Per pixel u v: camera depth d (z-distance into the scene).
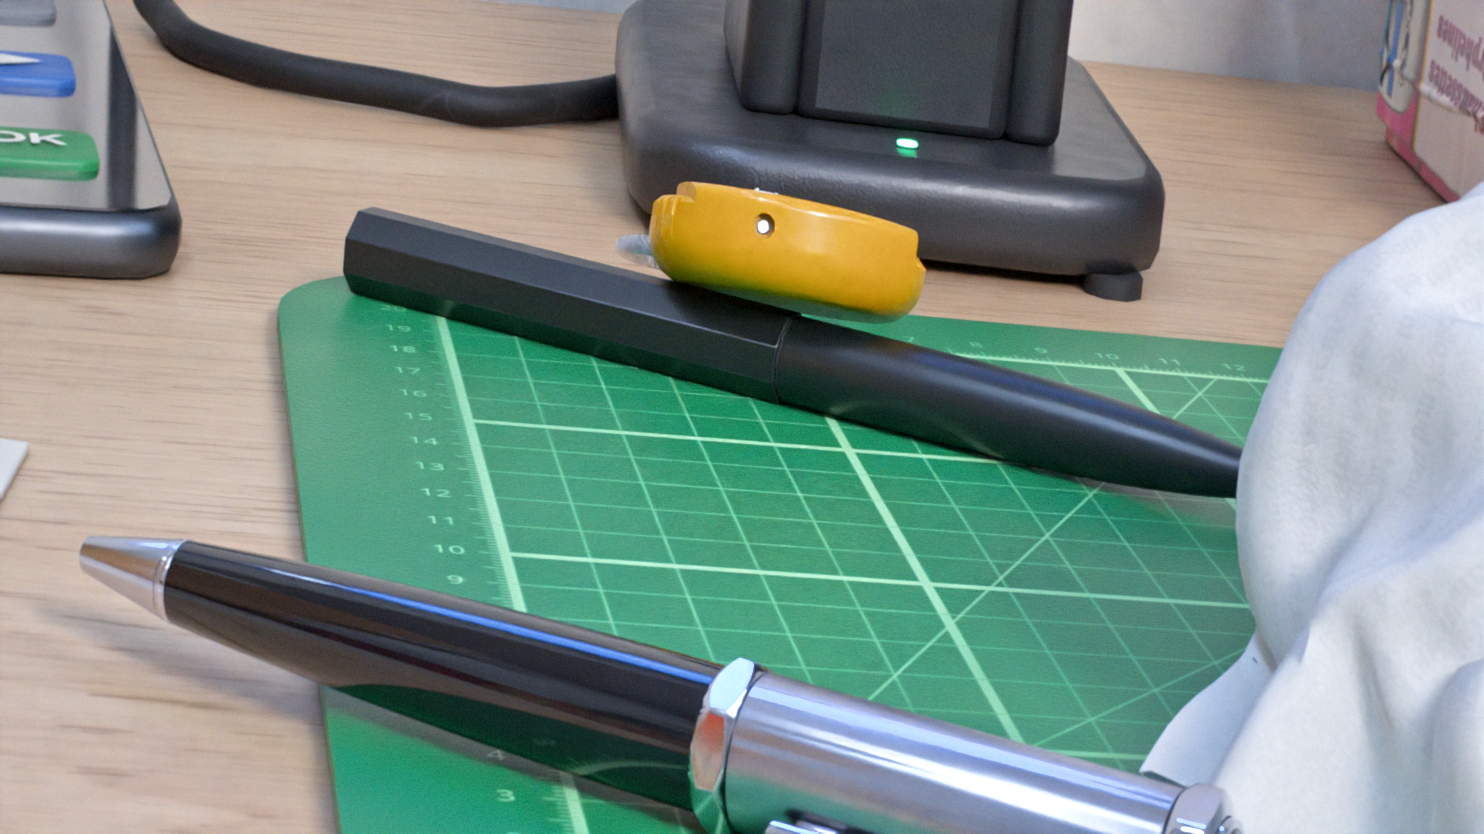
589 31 0.746
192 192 0.575
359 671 0.359
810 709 0.340
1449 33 0.689
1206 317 0.581
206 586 0.367
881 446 0.478
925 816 0.333
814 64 0.596
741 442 0.472
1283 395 0.367
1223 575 0.444
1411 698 0.339
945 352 0.481
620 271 0.500
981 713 0.388
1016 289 0.583
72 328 0.495
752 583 0.419
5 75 0.585
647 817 0.350
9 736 0.356
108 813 0.342
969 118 0.599
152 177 0.538
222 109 0.635
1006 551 0.443
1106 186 0.583
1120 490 0.473
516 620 0.355
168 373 0.480
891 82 0.597
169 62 0.667
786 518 0.444
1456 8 0.685
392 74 0.646
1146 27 0.795
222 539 0.420
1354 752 0.344
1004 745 0.335
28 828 0.336
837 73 0.597
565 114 0.653
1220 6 0.797
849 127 0.597
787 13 0.594
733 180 0.577
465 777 0.353
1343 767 0.344
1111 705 0.396
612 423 0.473
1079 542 0.450
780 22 0.594
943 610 0.419
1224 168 0.696
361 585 0.361
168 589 0.369
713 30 0.664
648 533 0.432
